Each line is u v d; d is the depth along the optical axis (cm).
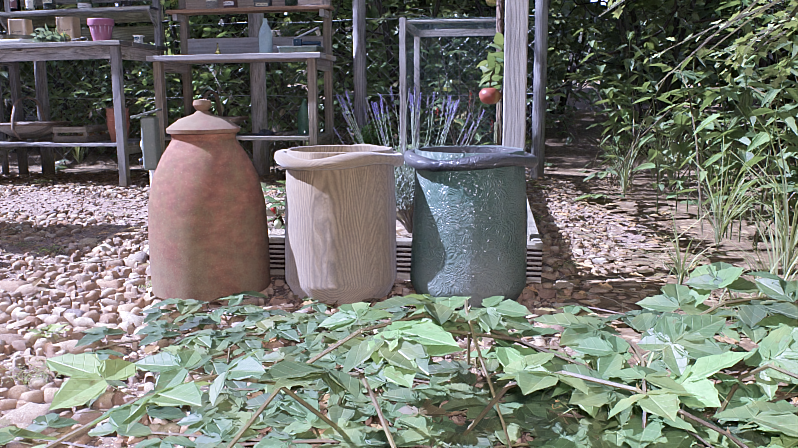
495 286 156.4
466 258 154.6
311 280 161.4
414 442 93.8
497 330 111.8
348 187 156.9
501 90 248.1
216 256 162.7
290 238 163.6
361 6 400.3
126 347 140.2
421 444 97.8
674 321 93.9
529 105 516.0
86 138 385.7
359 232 159.0
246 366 78.6
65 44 366.3
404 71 330.4
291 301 171.8
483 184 151.9
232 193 163.8
